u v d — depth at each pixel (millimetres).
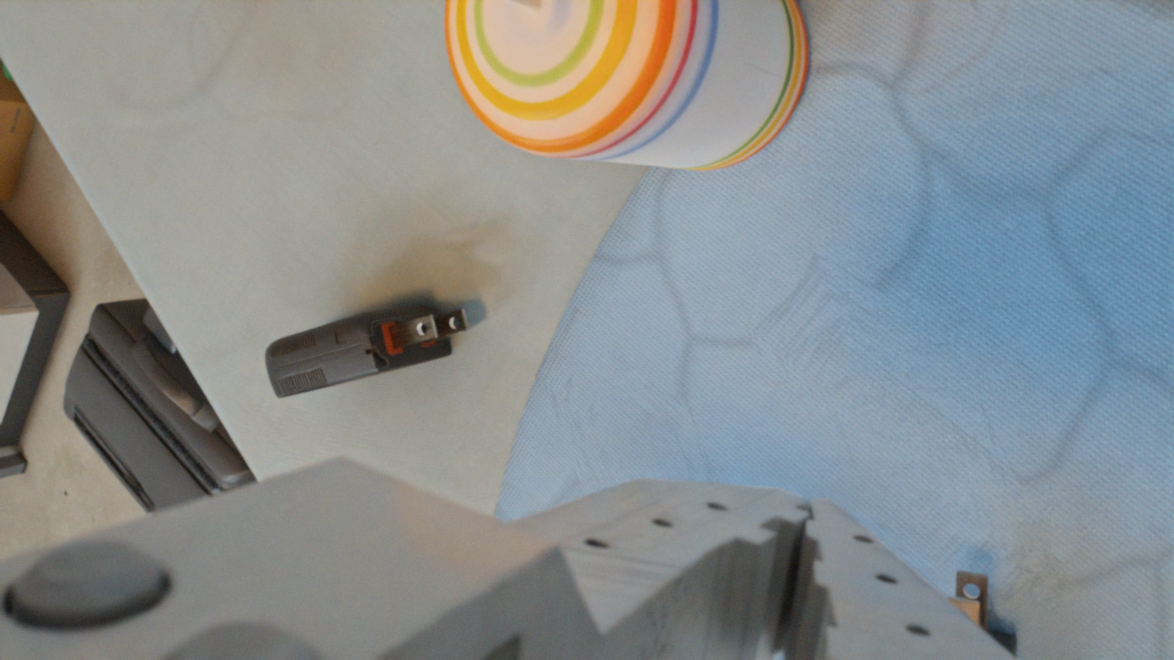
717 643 86
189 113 316
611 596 66
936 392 205
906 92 201
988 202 195
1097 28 182
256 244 307
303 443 307
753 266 222
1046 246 191
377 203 279
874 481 214
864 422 214
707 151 195
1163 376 183
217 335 322
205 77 310
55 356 1985
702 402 233
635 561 73
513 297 259
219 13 303
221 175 312
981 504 203
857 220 209
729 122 187
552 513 81
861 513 216
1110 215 184
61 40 346
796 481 223
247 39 298
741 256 224
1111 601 192
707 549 79
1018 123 191
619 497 89
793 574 95
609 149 166
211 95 309
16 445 2103
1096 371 189
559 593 52
